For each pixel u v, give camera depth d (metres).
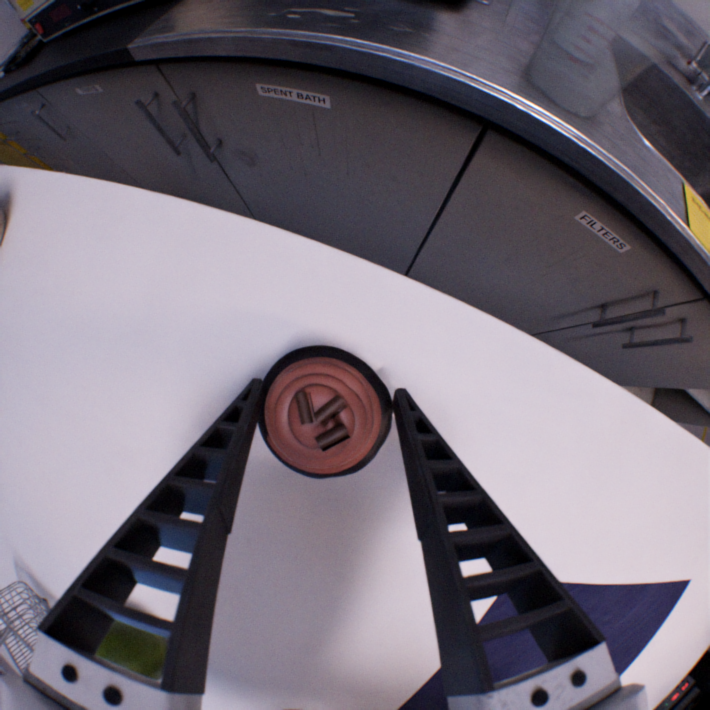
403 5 0.197
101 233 0.183
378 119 0.308
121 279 0.181
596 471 0.177
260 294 0.181
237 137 0.437
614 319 0.405
